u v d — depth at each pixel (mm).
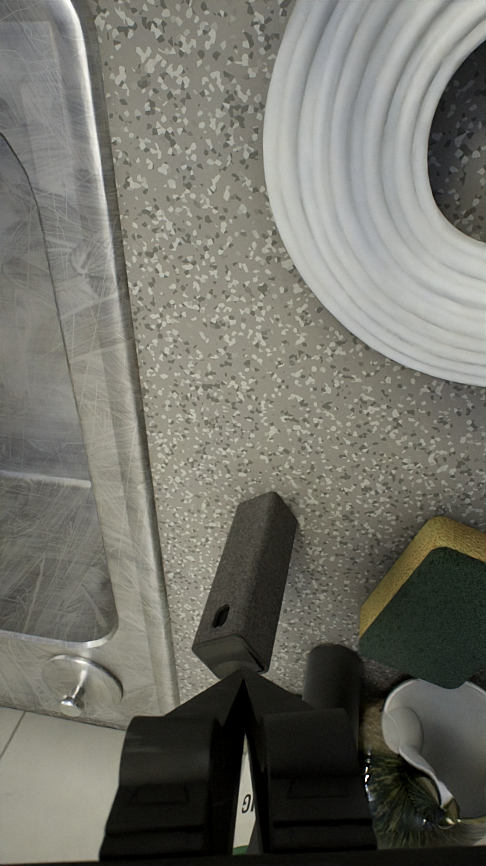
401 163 175
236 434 311
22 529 545
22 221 450
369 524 327
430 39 159
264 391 293
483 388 269
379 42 161
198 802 118
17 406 553
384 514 321
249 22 210
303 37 163
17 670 482
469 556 292
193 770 124
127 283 275
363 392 282
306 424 299
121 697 467
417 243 189
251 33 211
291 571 359
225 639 250
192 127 232
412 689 385
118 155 244
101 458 335
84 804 456
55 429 559
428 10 153
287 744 126
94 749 492
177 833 111
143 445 324
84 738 500
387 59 162
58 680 463
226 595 272
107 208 254
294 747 126
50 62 227
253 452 315
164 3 211
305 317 267
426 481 303
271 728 129
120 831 112
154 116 233
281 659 409
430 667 334
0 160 427
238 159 236
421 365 214
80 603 478
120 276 271
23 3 217
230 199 245
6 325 505
